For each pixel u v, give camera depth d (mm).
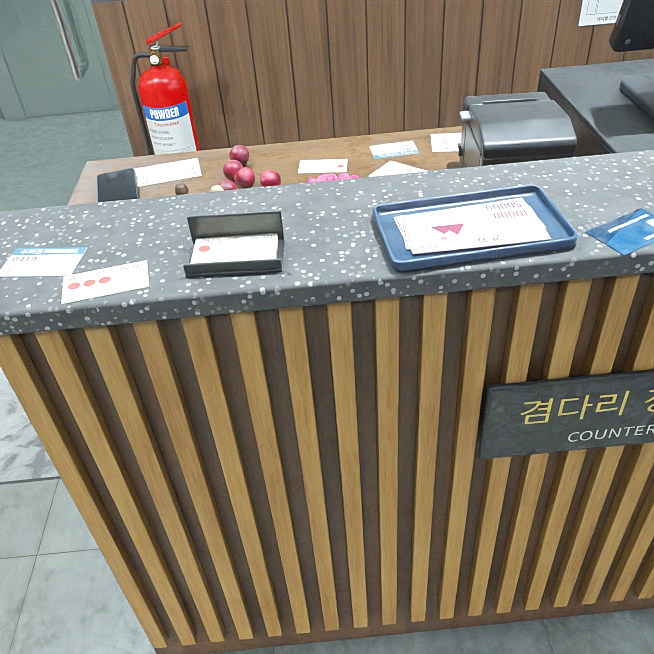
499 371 937
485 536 1179
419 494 1081
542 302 859
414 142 1284
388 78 2138
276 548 1196
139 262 726
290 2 1969
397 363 882
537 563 1257
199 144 2238
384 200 793
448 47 2087
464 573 1304
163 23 1981
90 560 1647
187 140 2068
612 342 885
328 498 1107
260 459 994
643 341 888
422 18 2025
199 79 2097
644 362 915
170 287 688
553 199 769
